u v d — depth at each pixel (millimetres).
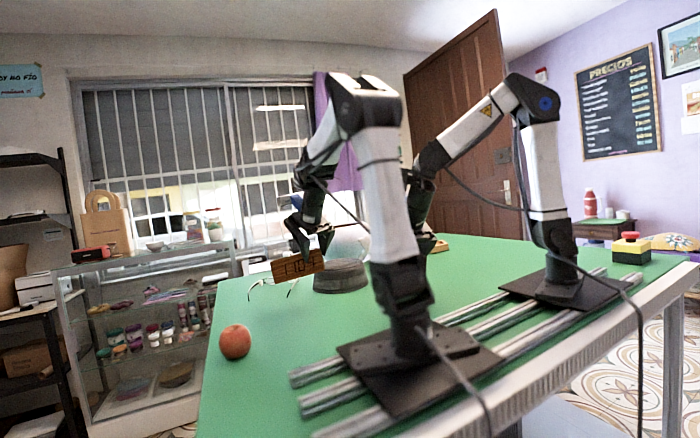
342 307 748
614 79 2243
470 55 1860
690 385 1237
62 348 1444
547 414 1000
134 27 1708
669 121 1970
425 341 401
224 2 1644
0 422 1430
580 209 2664
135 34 1777
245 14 1789
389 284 419
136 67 1790
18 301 1409
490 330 503
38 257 1596
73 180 1665
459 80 1986
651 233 2163
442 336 460
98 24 1615
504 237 1831
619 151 2292
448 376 372
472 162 1997
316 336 603
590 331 459
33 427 1347
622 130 2249
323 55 2293
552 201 569
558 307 557
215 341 632
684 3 1790
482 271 862
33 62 1572
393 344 437
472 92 1898
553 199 569
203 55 1949
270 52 2130
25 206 1569
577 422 940
